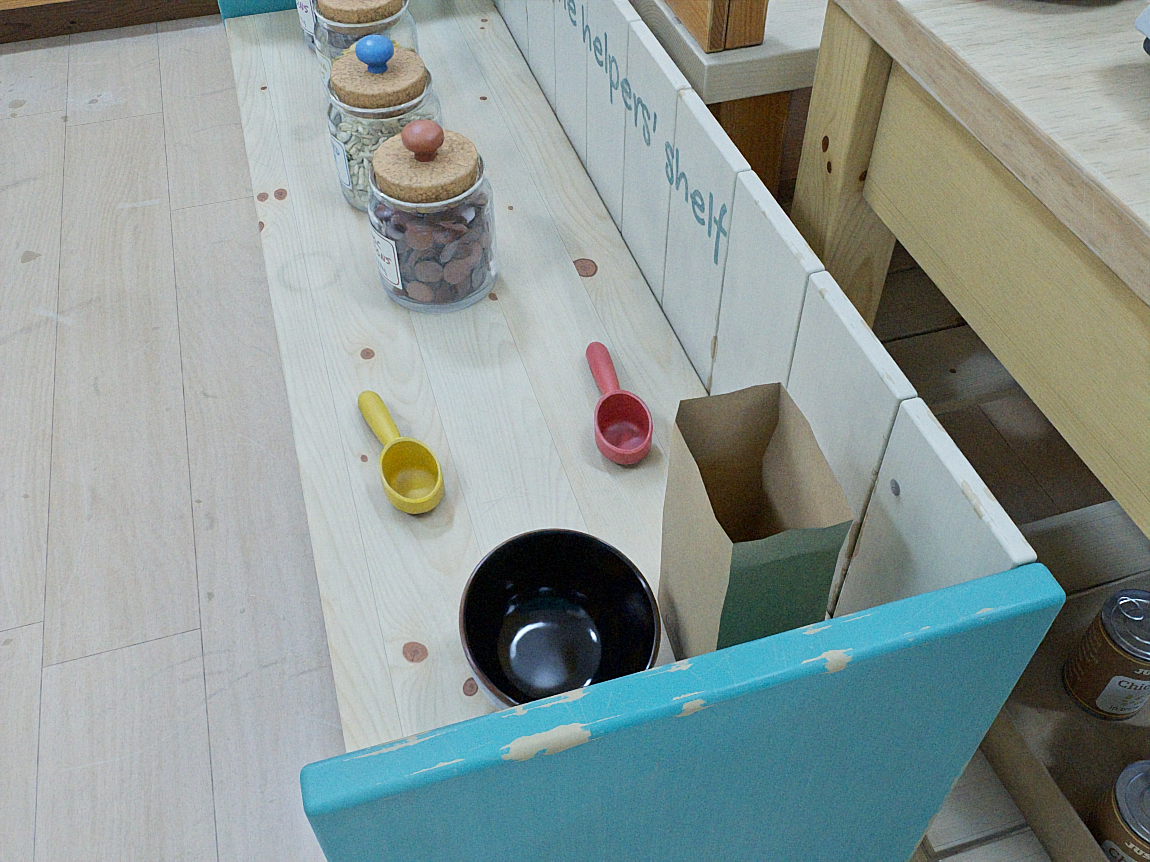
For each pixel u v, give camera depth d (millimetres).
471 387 747
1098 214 469
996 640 421
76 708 1259
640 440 705
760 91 763
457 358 767
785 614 498
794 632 402
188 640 1322
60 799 1183
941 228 658
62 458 1528
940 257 666
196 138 2101
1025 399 1597
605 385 717
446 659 599
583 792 408
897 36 590
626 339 779
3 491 1487
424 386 747
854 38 672
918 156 665
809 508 505
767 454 544
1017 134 510
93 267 1826
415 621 616
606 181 878
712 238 671
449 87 1026
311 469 696
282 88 1027
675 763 414
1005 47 545
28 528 1443
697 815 460
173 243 1871
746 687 388
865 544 553
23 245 1869
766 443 540
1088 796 940
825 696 410
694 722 392
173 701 1265
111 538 1430
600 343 755
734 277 649
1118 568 1111
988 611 408
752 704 396
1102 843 853
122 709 1258
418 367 761
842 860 570
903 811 541
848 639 400
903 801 529
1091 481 1487
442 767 366
